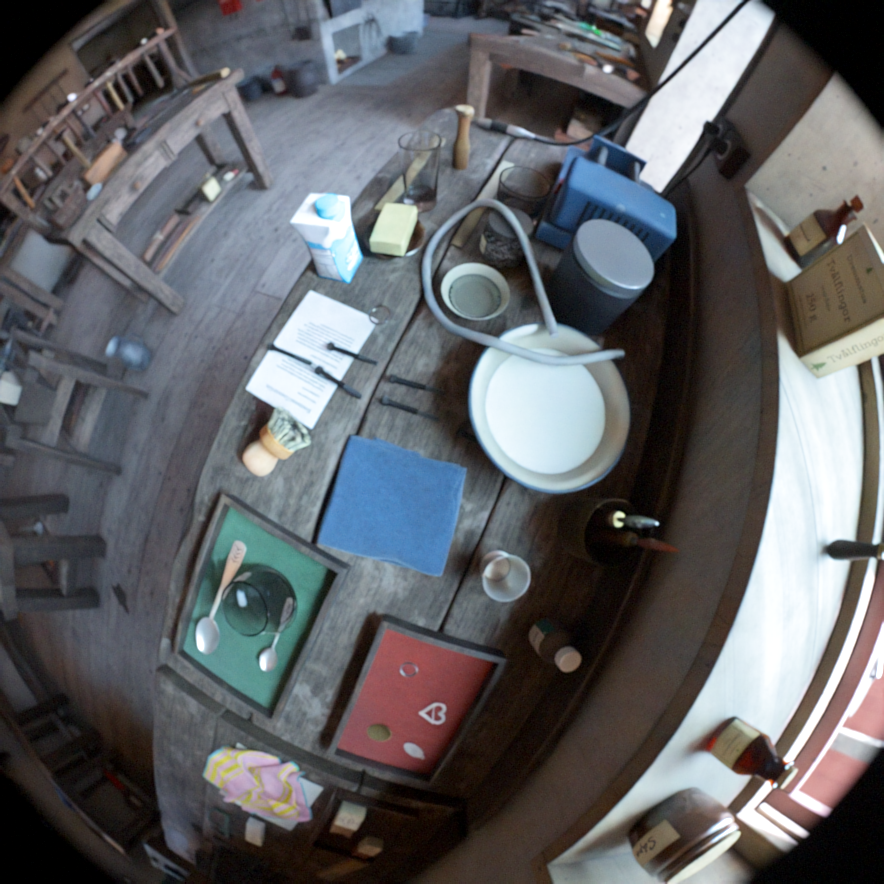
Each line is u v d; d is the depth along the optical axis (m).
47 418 0.762
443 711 0.375
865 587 0.138
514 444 0.410
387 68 1.844
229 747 0.352
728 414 0.305
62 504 1.174
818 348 0.186
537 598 0.414
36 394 0.673
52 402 0.773
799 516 0.194
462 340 0.467
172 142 0.755
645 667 0.270
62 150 0.733
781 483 0.199
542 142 0.538
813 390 0.215
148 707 1.060
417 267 0.486
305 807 0.337
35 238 1.025
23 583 1.105
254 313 1.398
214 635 0.385
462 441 0.446
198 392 1.340
